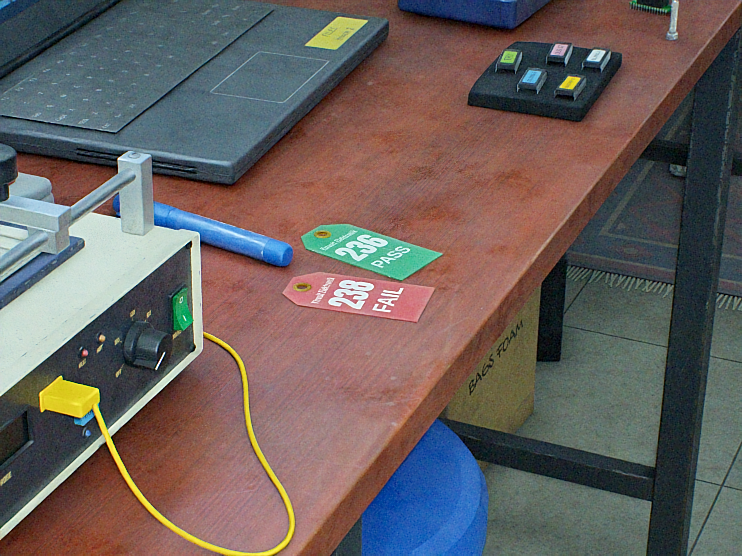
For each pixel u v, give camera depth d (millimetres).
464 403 2205
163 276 927
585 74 1374
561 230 1159
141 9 1466
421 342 1015
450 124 1309
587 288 2800
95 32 1414
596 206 1233
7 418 812
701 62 1468
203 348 1004
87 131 1236
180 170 1209
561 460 2064
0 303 863
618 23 1519
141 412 942
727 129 1811
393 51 1447
